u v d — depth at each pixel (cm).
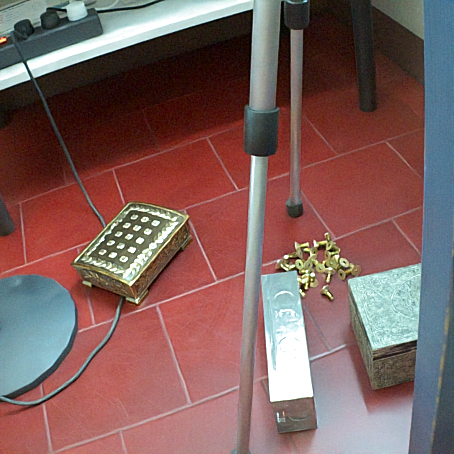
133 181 124.2
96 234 114.0
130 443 80.8
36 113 153.5
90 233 114.5
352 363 84.7
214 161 124.6
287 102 136.7
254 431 79.4
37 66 106.4
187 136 133.0
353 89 136.5
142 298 99.5
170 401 84.9
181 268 103.9
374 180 112.4
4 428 85.2
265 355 88.2
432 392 51.3
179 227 103.4
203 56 160.3
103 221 115.5
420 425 56.9
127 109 146.2
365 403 79.6
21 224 120.2
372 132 123.4
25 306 99.9
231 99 141.4
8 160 139.1
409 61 135.5
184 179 121.8
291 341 80.1
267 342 80.5
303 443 76.9
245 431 71.7
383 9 138.1
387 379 79.8
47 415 86.0
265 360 87.5
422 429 56.7
